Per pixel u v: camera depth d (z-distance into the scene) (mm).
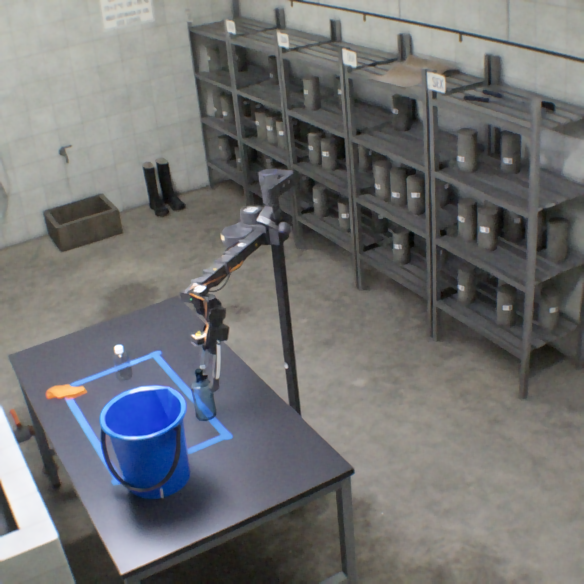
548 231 3836
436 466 3606
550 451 3602
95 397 3059
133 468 2476
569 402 3898
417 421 3904
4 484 2652
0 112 5792
